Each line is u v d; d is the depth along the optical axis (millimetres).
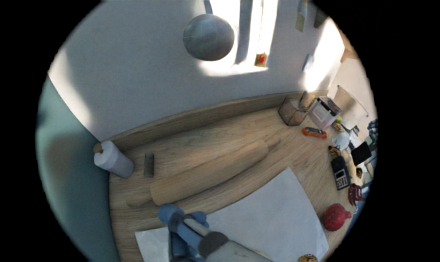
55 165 59
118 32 83
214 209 187
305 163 232
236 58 209
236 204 177
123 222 150
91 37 58
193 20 90
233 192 207
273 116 355
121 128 235
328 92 582
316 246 73
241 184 217
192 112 276
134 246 119
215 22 85
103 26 58
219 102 305
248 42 180
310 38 167
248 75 260
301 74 315
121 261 82
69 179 85
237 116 352
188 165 249
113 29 74
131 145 270
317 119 320
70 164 98
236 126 324
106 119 193
